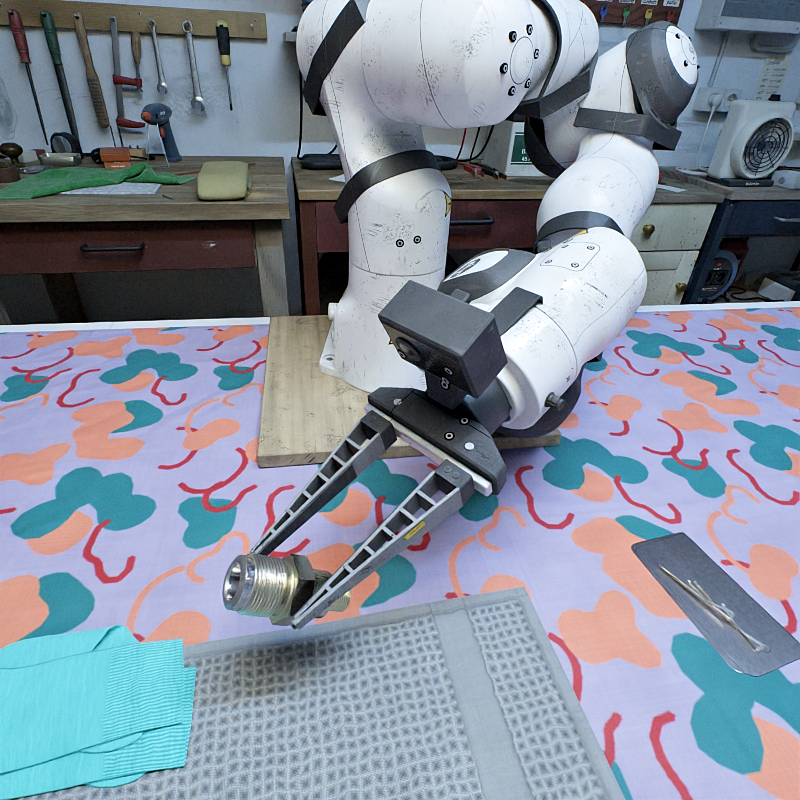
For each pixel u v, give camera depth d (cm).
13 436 54.0
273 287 130.2
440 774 30.0
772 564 44.2
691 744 32.2
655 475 53.2
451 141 173.0
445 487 32.4
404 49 41.1
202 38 144.5
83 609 38.0
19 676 32.4
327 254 176.6
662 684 35.2
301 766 30.0
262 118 158.1
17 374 63.9
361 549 29.8
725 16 162.0
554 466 53.7
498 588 41.0
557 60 53.0
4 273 114.3
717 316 88.3
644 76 57.5
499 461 31.4
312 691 33.6
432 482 32.3
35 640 34.6
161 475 50.1
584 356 37.5
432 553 43.7
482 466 31.3
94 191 113.7
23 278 169.4
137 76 142.8
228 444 54.4
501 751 31.1
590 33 58.0
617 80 59.6
